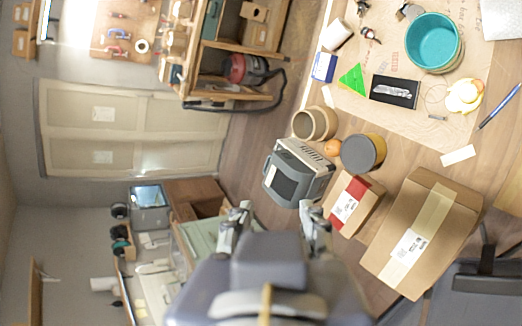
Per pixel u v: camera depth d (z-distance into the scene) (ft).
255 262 0.239
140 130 7.054
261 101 7.523
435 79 1.374
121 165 7.021
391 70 1.674
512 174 1.491
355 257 3.874
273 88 7.129
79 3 5.244
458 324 1.039
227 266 0.311
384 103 1.642
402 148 1.493
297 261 0.235
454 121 1.214
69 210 5.822
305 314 0.176
